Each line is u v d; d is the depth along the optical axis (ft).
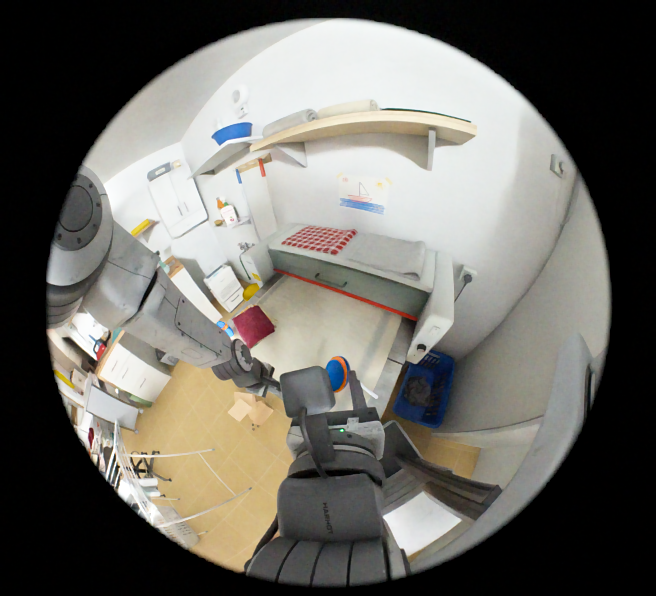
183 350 0.438
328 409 0.211
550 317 0.710
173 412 3.238
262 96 1.156
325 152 1.830
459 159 1.024
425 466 1.164
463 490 0.386
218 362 0.602
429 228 1.932
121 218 1.929
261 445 2.960
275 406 3.711
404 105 0.834
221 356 0.610
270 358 1.849
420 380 3.431
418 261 1.659
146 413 2.871
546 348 0.680
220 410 3.555
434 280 1.592
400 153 1.392
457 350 3.159
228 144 1.491
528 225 0.865
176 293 0.421
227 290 5.630
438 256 1.860
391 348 1.783
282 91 1.059
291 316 2.250
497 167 0.753
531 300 1.164
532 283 1.193
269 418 3.482
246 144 1.909
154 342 0.336
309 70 0.673
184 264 5.106
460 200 1.387
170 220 3.422
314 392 0.224
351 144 1.583
